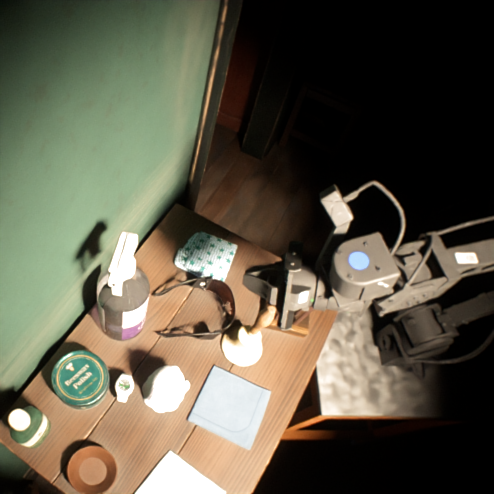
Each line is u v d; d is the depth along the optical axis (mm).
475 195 1551
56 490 1267
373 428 1118
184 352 730
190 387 696
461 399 762
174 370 621
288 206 1859
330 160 1909
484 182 1904
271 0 1474
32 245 497
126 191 664
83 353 690
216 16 584
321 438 1118
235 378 695
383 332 820
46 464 639
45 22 307
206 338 724
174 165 808
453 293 1564
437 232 432
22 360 668
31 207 450
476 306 614
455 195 1861
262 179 1940
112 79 442
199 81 675
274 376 697
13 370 657
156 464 632
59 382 665
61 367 678
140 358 729
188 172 926
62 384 663
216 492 598
